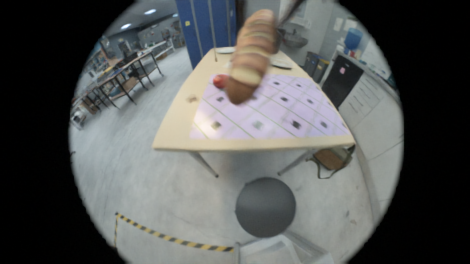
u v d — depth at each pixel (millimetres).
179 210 760
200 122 326
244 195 468
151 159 1037
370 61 690
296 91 414
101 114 1785
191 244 593
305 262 188
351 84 872
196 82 478
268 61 136
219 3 954
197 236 641
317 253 198
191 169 982
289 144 274
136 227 598
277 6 949
